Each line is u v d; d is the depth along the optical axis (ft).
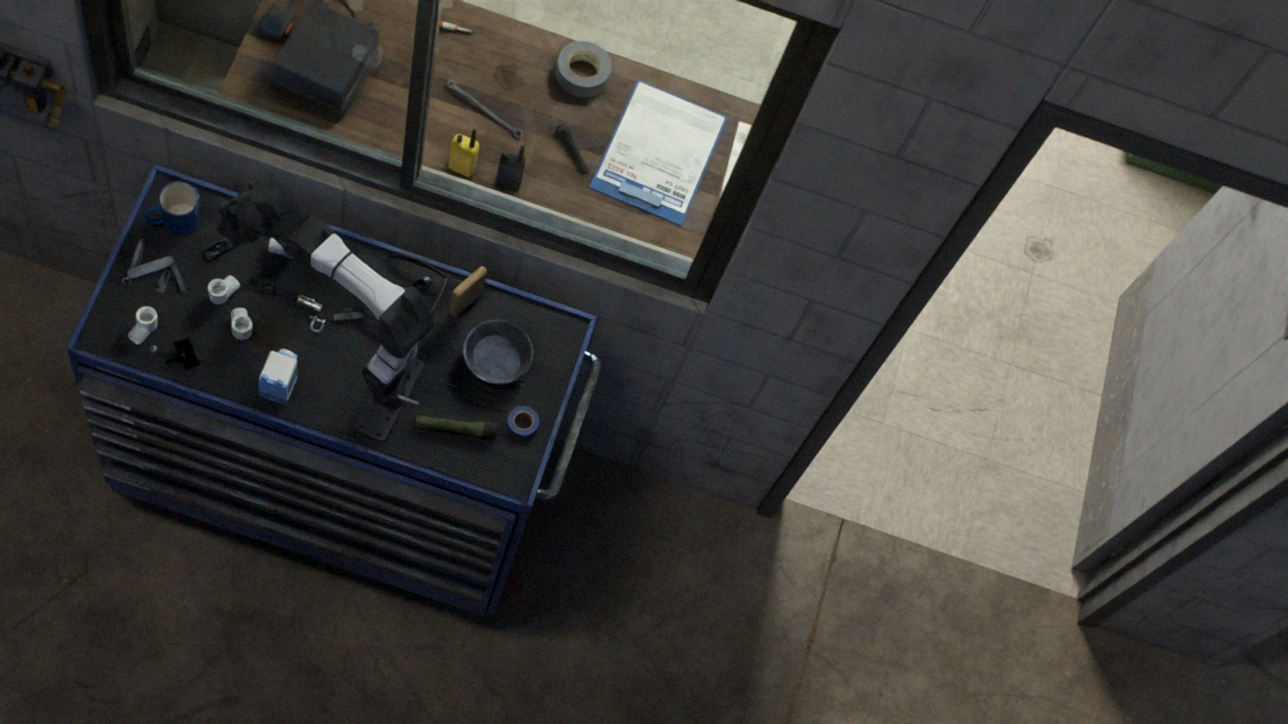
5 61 12.892
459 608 15.776
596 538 16.194
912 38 9.981
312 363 12.921
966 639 16.359
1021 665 16.345
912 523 16.695
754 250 12.473
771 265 12.584
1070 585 16.701
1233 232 15.228
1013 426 17.212
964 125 10.535
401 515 13.164
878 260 12.116
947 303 17.593
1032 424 17.249
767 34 18.426
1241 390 13.976
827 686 16.007
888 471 16.851
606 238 13.220
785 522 16.515
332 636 15.524
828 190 11.551
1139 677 16.470
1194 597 15.389
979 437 17.117
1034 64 9.872
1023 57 9.848
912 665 16.194
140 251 13.012
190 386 12.730
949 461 16.980
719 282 13.151
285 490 13.599
